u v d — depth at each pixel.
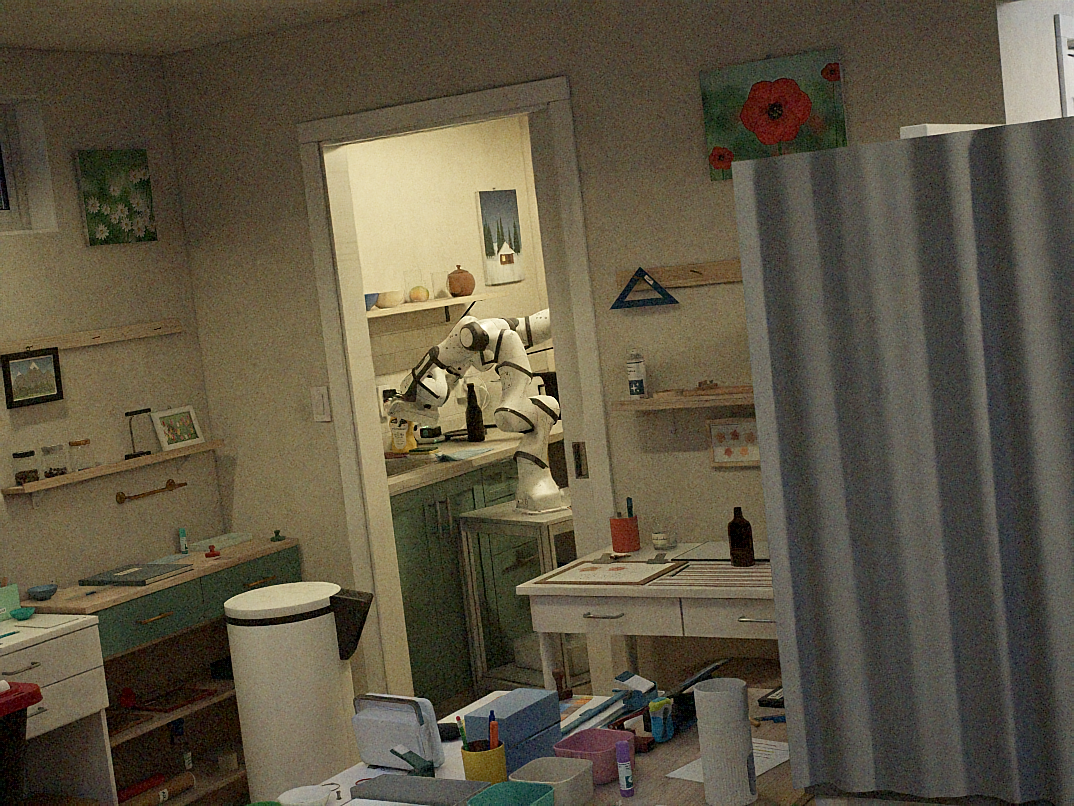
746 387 4.546
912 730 2.147
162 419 5.438
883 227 2.078
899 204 2.067
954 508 2.093
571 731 2.984
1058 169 1.959
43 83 5.096
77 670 4.594
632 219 4.697
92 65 5.270
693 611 4.142
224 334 5.560
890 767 2.183
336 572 5.453
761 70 4.406
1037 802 2.105
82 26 4.753
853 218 2.091
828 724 2.225
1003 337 2.030
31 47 5.033
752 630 4.063
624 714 3.094
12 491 4.859
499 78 4.858
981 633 2.095
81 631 4.613
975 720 2.123
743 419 4.582
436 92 4.980
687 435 4.704
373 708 2.962
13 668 4.407
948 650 2.120
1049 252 1.981
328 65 5.175
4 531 4.892
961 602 2.108
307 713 4.787
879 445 2.116
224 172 5.458
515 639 5.898
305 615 4.772
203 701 5.133
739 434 4.606
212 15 4.824
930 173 2.040
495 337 5.756
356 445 5.333
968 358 2.043
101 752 4.707
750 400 4.449
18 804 3.770
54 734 4.800
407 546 5.626
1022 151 1.977
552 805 2.491
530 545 6.275
